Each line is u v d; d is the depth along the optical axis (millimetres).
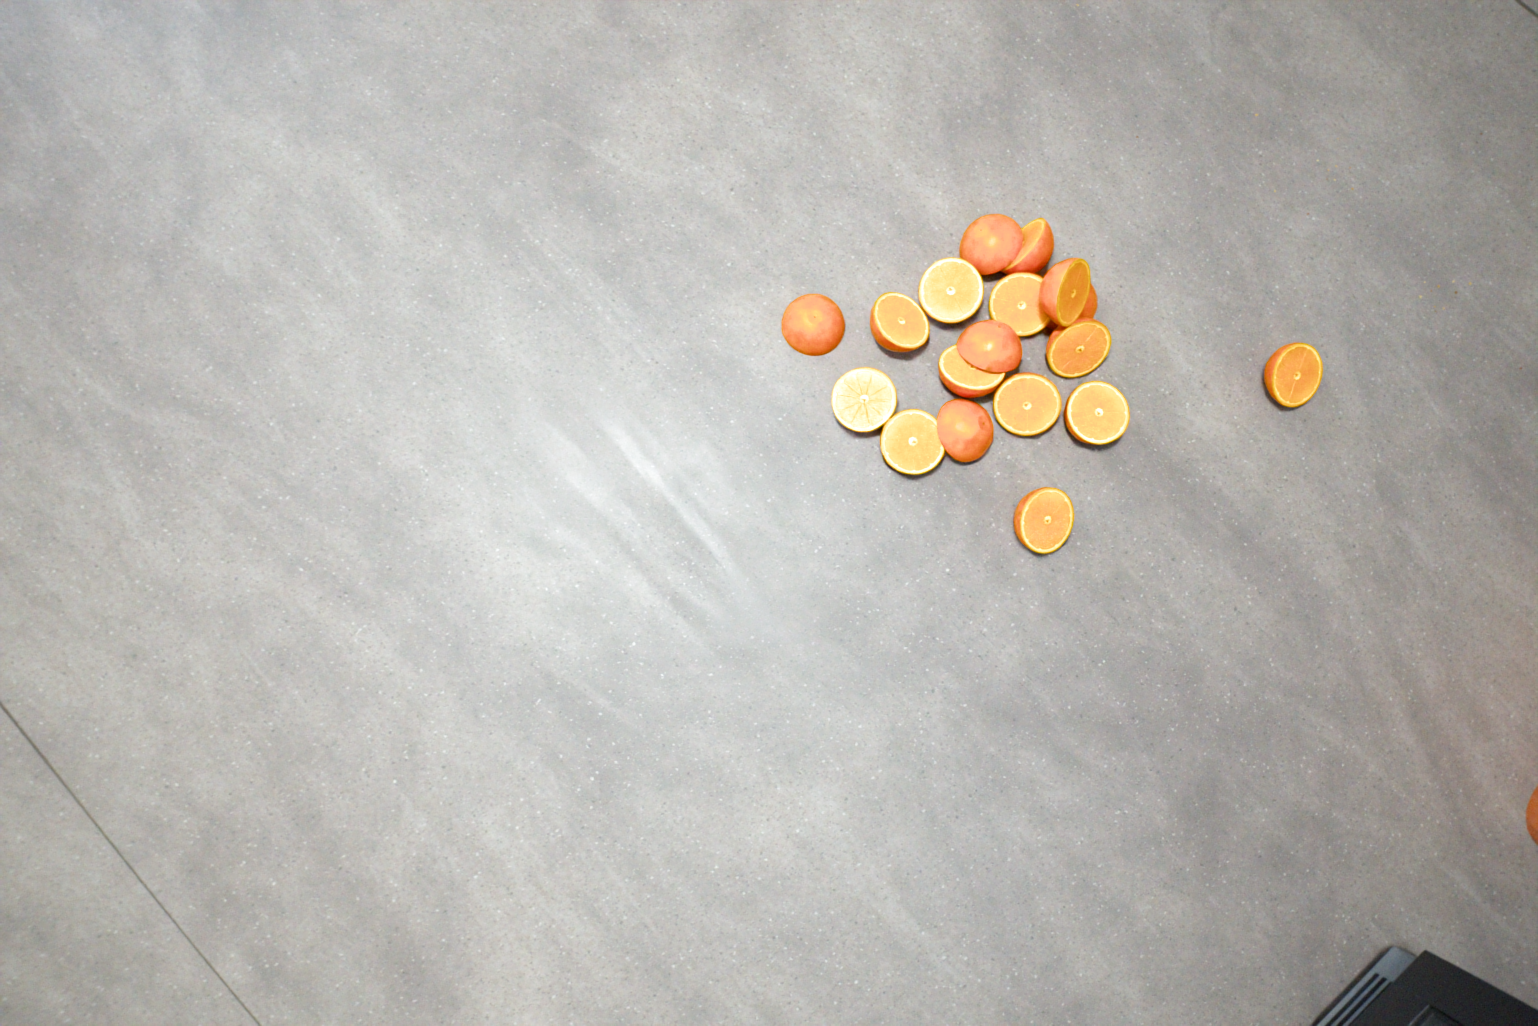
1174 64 1222
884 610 1140
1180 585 1147
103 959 1082
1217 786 1122
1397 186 1208
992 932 1100
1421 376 1180
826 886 1104
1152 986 1095
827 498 1154
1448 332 1188
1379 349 1183
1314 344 1183
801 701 1126
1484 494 1165
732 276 1183
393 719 1118
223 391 1158
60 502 1141
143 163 1190
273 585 1134
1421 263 1197
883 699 1128
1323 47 1229
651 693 1125
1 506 1139
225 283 1173
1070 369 1158
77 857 1095
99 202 1184
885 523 1151
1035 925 1102
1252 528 1156
